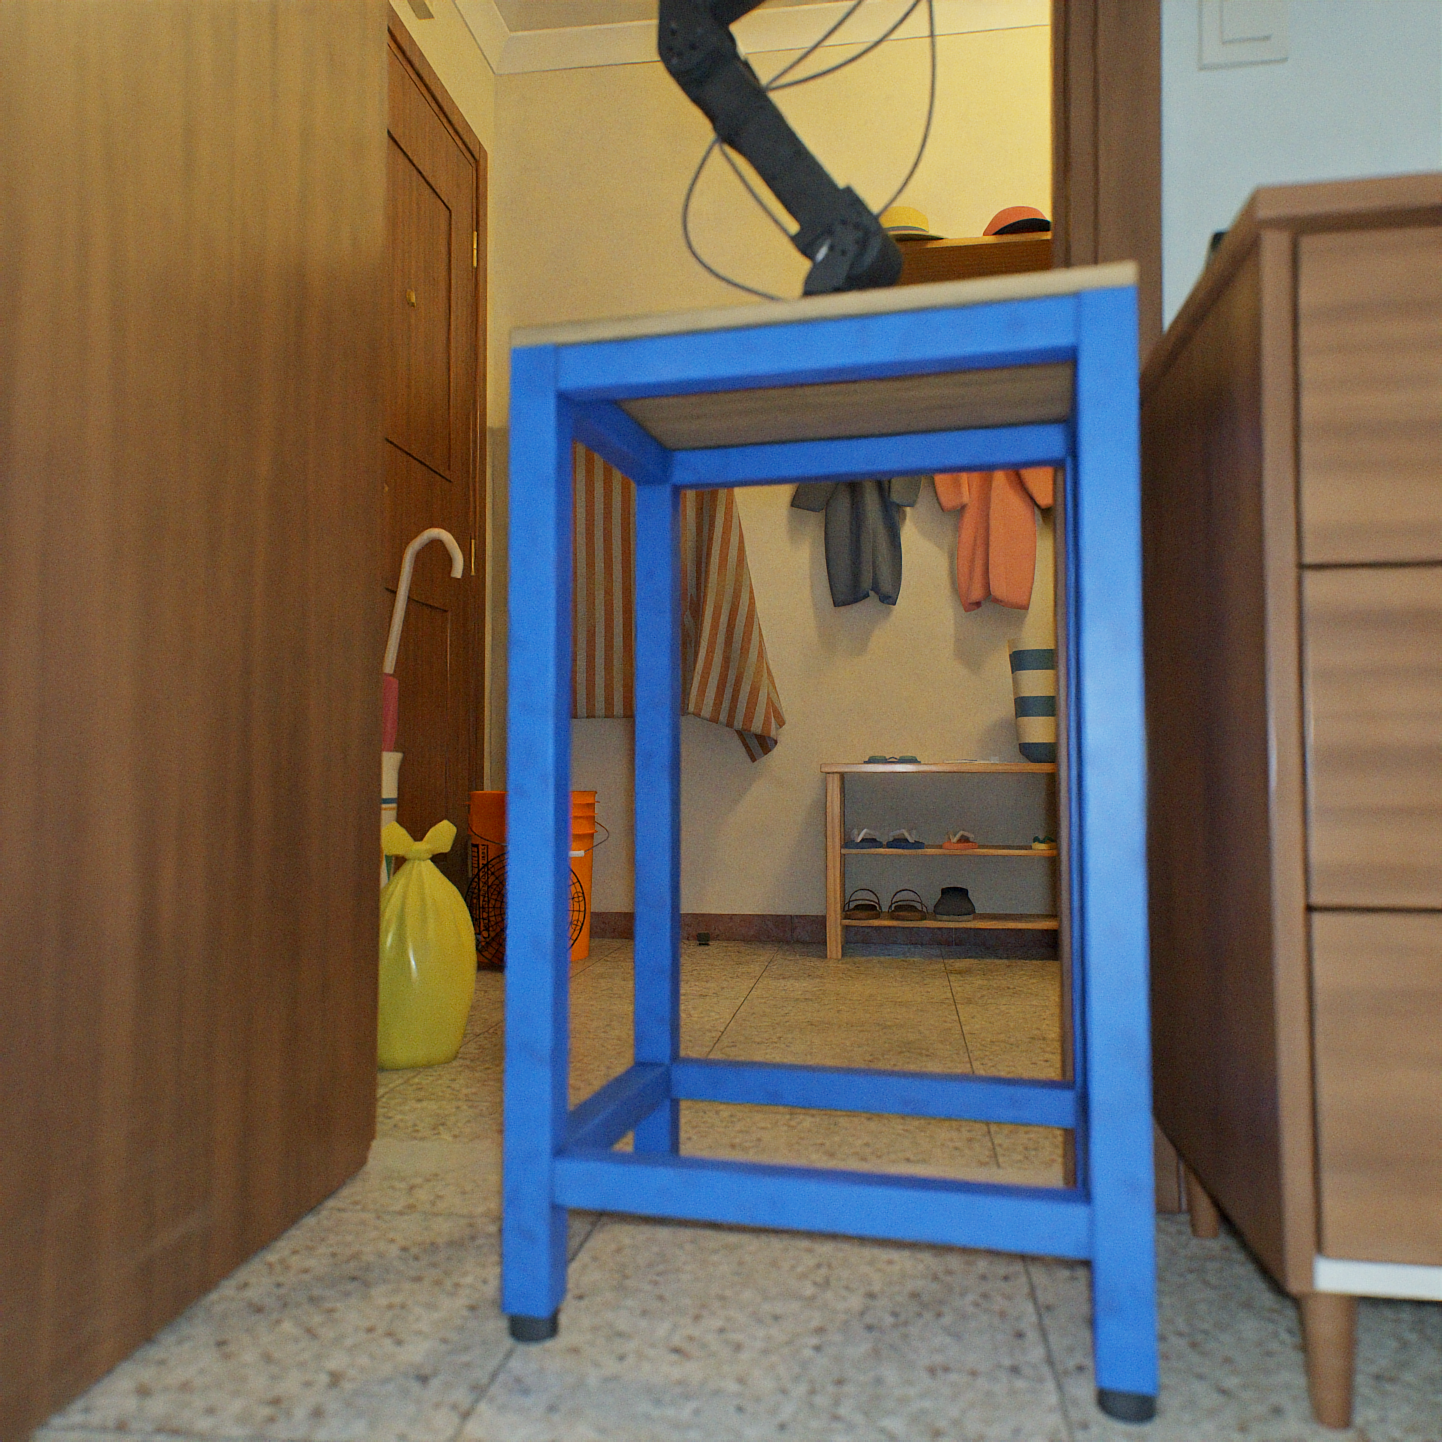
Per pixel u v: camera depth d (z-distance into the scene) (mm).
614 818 3235
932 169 3192
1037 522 3109
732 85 1112
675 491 1278
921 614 3141
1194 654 999
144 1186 914
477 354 3187
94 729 854
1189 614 1015
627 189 3311
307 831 1182
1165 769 1109
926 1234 856
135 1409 840
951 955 2912
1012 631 3106
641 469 1205
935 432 1197
